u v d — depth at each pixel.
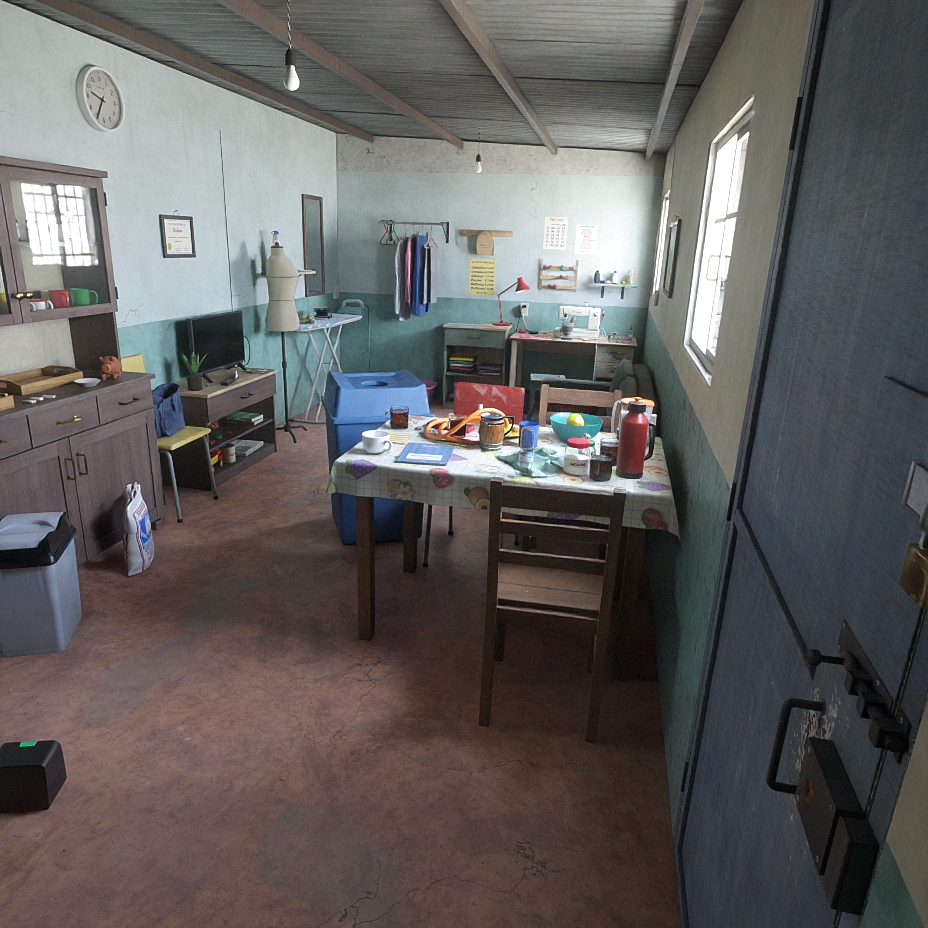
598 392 3.335
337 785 2.021
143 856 1.770
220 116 4.564
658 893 1.720
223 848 1.802
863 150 0.922
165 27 3.159
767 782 0.887
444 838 1.856
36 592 2.502
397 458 2.562
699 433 2.167
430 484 2.447
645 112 4.202
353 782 2.035
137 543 3.189
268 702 2.369
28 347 3.229
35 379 3.202
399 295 6.193
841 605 0.816
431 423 2.935
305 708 2.346
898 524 0.686
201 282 4.540
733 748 1.306
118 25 3.098
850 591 0.792
